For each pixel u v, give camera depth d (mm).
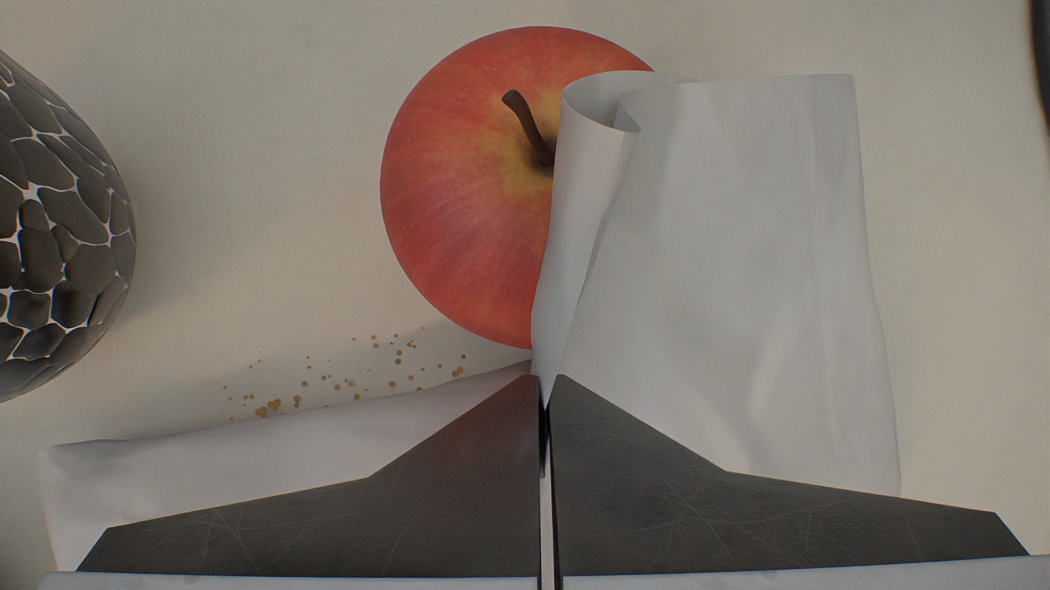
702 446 137
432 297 145
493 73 139
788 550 59
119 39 191
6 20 189
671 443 83
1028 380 202
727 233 131
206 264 186
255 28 195
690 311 130
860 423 158
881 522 62
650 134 117
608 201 89
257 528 64
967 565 53
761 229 135
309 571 59
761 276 137
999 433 199
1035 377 202
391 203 141
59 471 157
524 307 136
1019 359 202
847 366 155
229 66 193
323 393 185
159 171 188
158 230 186
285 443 157
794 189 139
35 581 173
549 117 137
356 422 160
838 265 152
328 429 159
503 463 79
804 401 147
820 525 62
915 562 57
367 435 157
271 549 61
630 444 83
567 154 91
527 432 89
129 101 189
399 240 142
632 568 58
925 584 52
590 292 116
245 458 155
